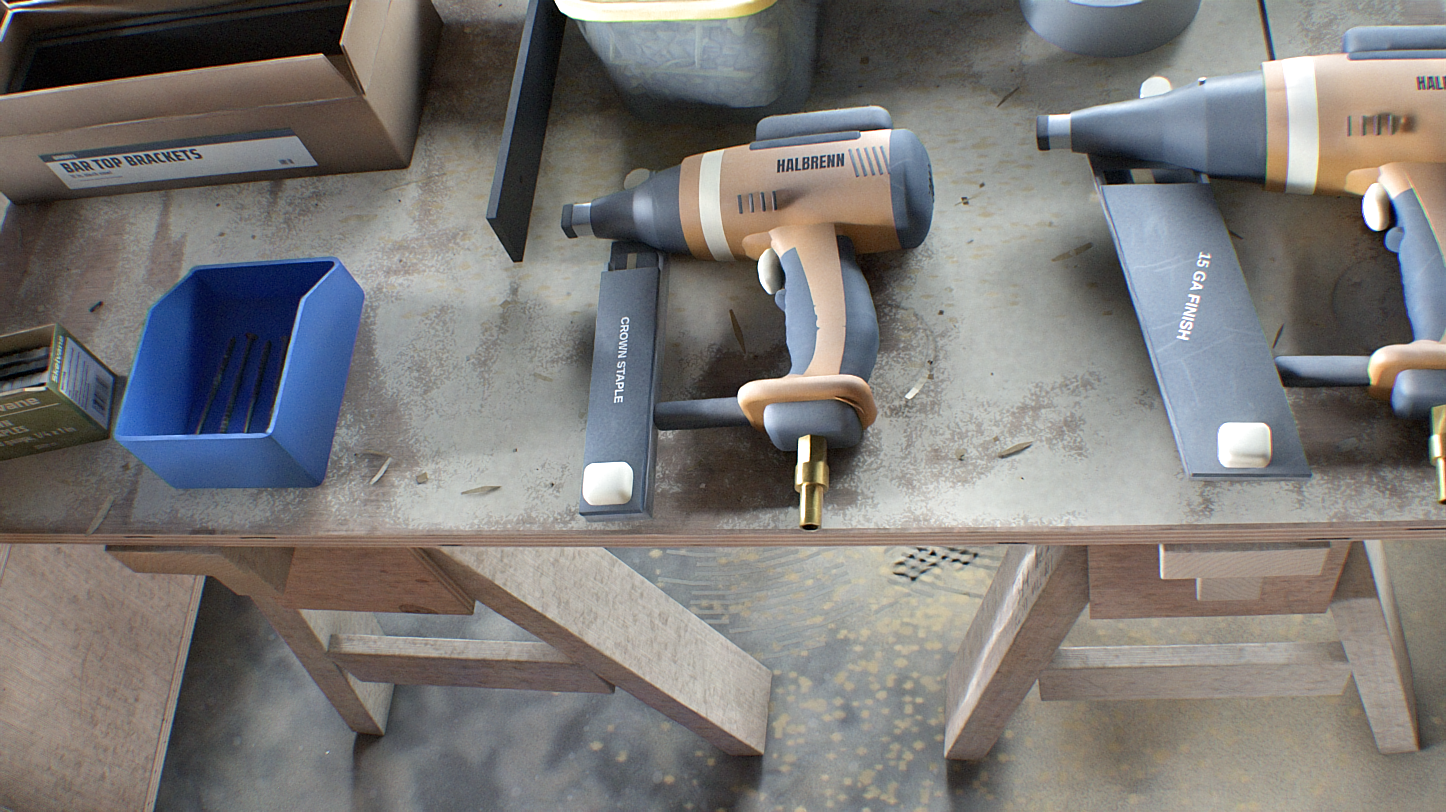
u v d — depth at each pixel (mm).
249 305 1006
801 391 824
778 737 1580
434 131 1042
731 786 1568
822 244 868
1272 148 820
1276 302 837
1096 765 1489
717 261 938
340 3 1047
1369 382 778
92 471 980
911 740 1546
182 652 1639
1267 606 1061
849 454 858
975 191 917
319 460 924
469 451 918
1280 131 815
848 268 862
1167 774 1468
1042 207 901
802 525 815
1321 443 794
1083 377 845
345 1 1047
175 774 1723
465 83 1057
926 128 947
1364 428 792
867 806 1526
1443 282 768
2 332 1058
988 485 830
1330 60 820
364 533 909
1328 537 783
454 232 997
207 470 923
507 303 960
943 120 947
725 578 1676
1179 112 843
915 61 973
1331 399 804
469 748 1655
